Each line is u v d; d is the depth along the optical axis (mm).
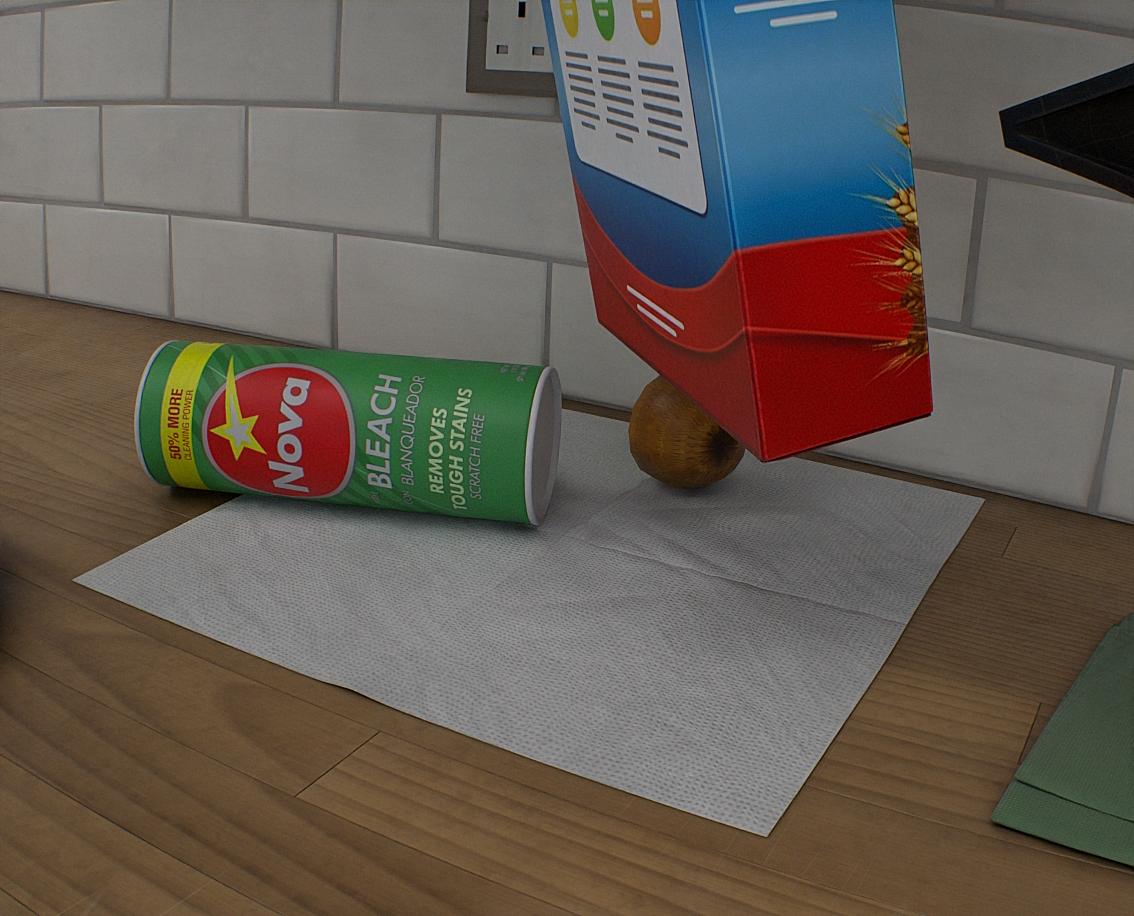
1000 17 515
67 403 644
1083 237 531
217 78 722
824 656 435
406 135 674
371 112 681
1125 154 287
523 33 608
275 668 405
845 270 340
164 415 499
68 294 852
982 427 584
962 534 543
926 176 557
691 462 544
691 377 398
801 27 308
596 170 433
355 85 678
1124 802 347
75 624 419
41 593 439
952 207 556
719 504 558
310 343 756
